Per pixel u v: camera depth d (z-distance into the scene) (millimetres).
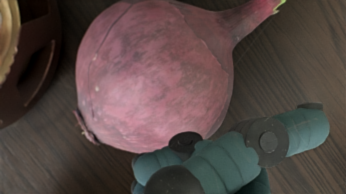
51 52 247
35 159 268
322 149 288
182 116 212
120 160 274
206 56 216
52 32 242
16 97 225
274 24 281
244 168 146
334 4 285
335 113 288
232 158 145
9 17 227
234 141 147
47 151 268
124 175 275
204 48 217
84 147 271
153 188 137
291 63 283
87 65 211
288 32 282
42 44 229
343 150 290
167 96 206
